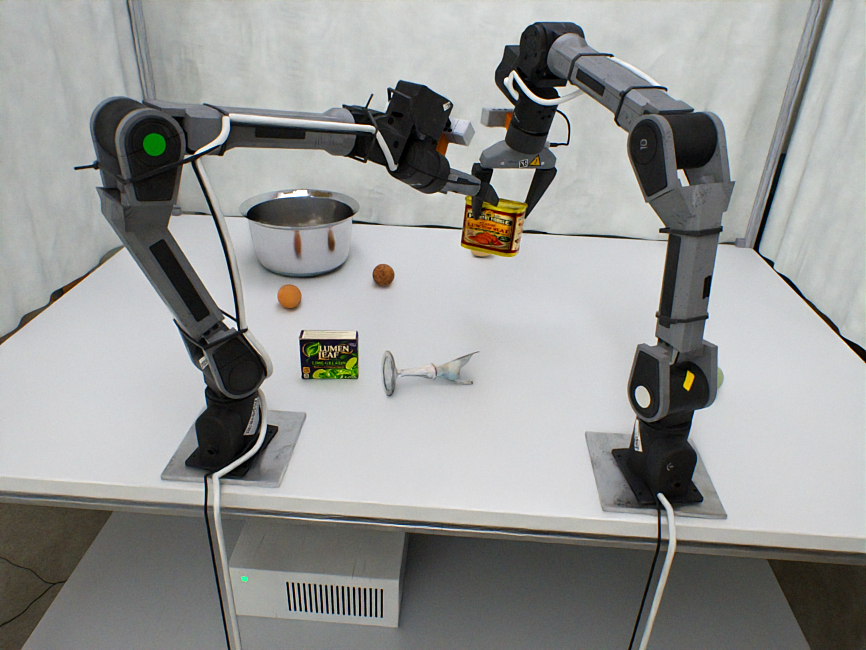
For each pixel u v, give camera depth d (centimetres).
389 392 96.7
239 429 81.2
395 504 78.6
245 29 143.9
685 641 121.6
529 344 113.2
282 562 118.4
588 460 86.8
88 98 129.9
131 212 62.5
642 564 137.1
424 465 84.8
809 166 134.9
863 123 117.9
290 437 87.4
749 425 94.9
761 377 106.5
